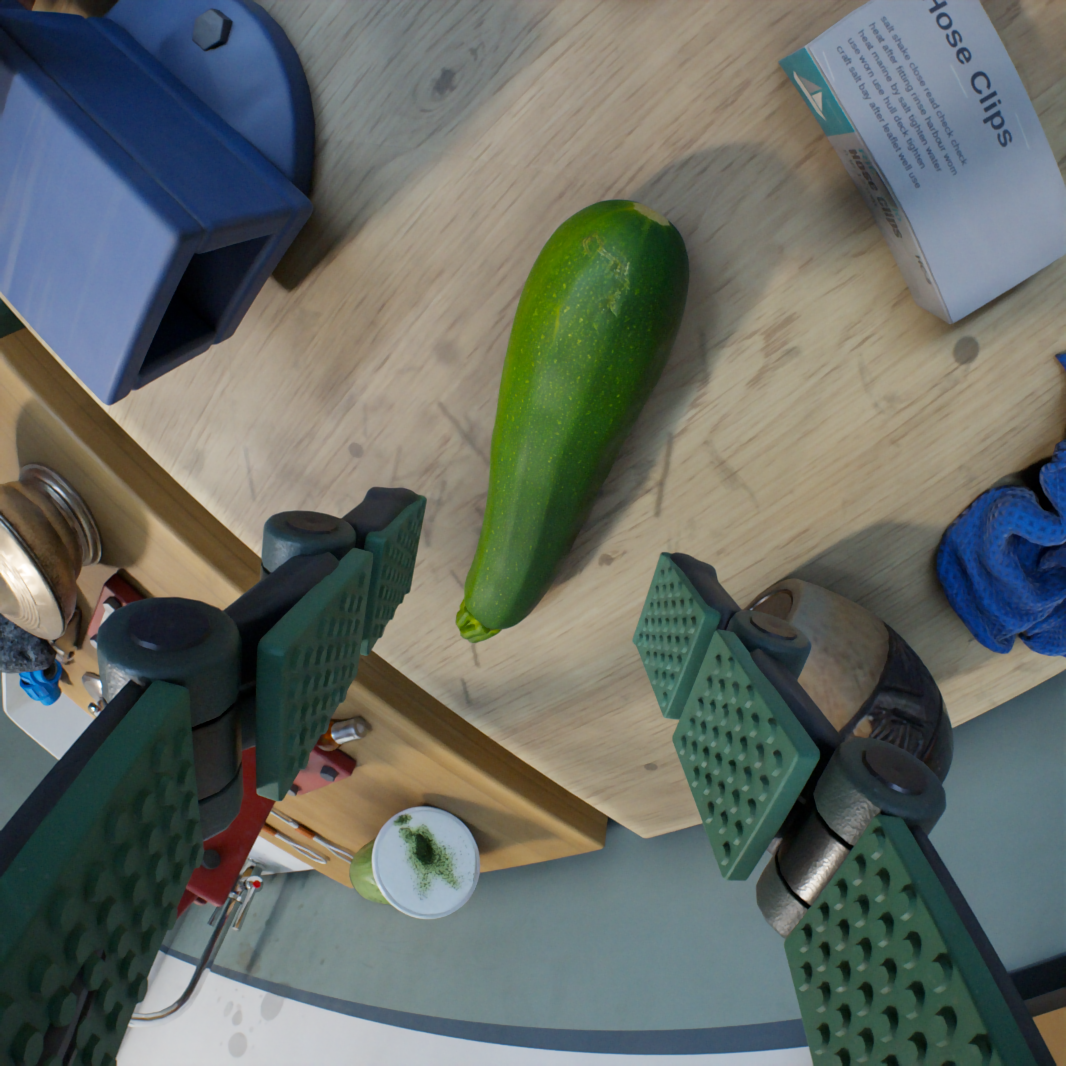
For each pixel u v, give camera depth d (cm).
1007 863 21.3
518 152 17.1
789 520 23.0
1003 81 10.2
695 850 38.5
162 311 13.4
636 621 27.7
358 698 36.3
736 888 33.5
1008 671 25.3
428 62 15.6
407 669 33.3
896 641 20.2
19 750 97.0
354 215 19.1
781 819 6.2
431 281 20.2
